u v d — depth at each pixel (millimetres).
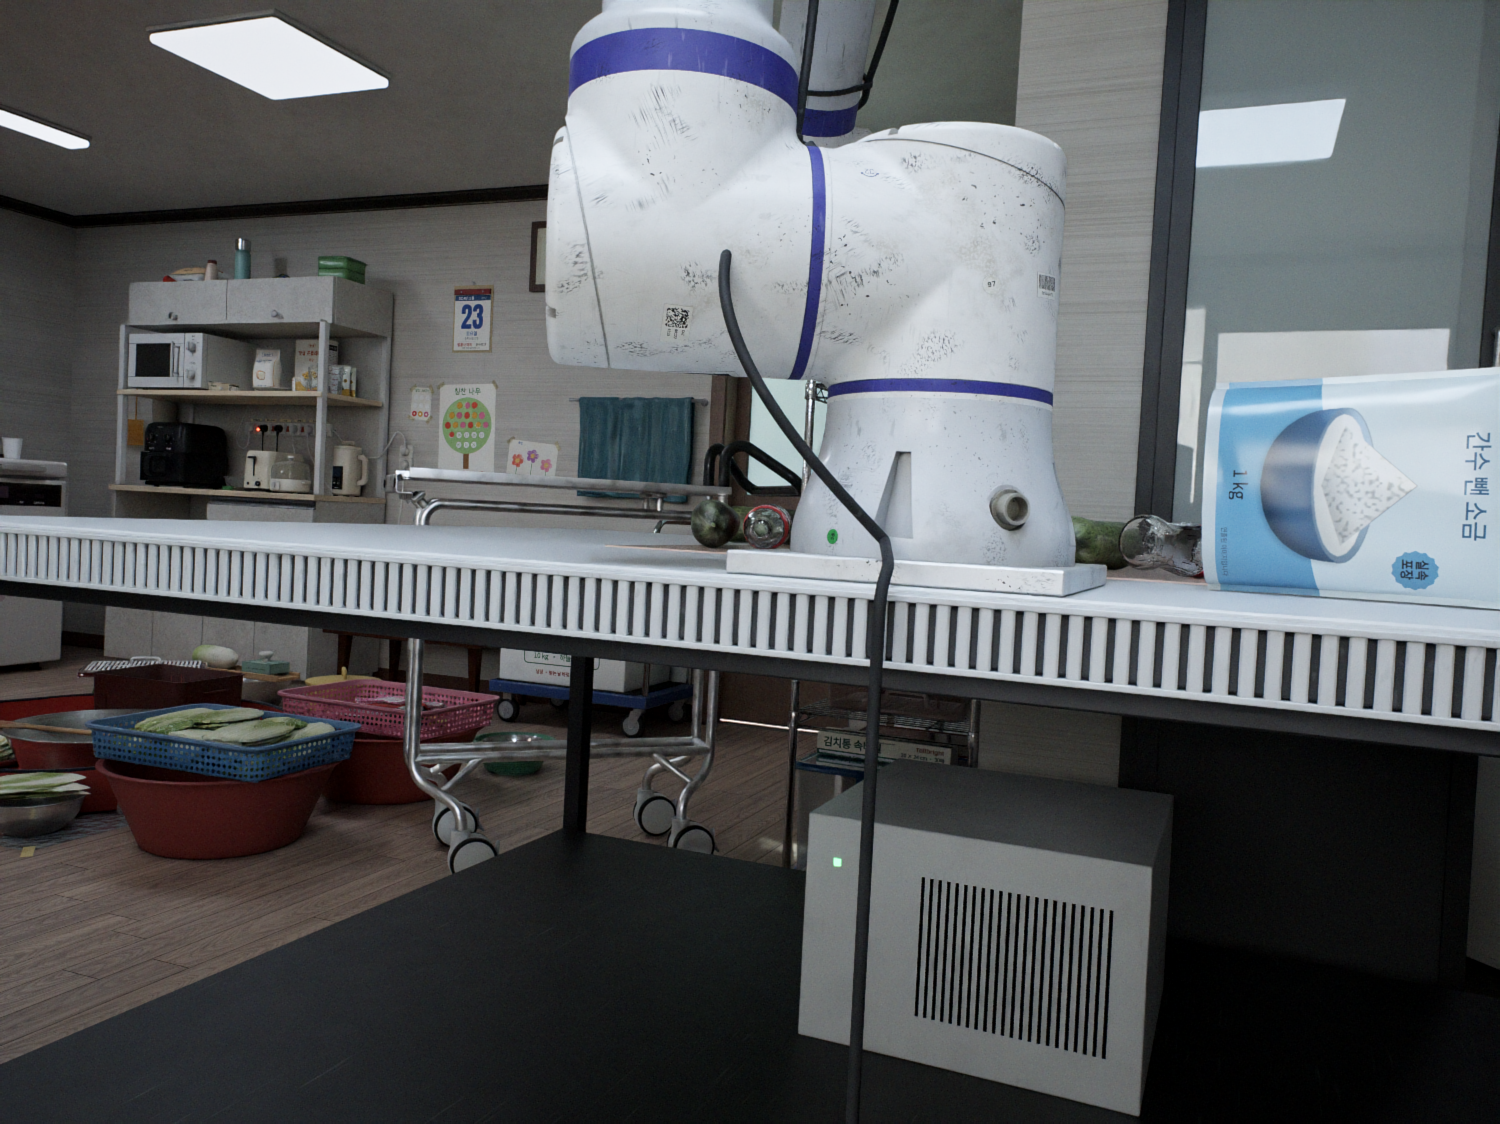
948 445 748
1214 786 1981
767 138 753
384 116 4217
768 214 733
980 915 1331
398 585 831
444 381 5253
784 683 4752
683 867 2065
